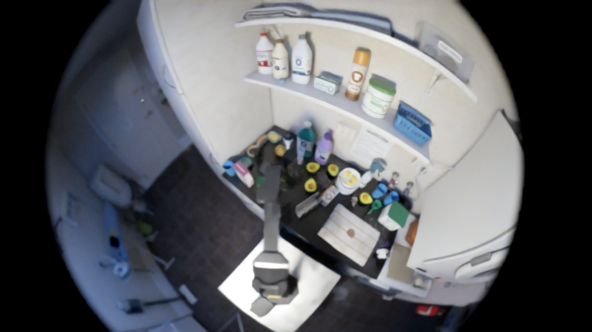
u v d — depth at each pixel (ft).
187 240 4.832
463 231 0.659
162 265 4.006
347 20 0.816
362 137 2.530
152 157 5.875
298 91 1.888
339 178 2.743
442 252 0.858
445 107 1.057
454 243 0.724
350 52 1.562
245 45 1.929
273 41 2.099
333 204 2.717
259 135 3.792
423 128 1.383
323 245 2.296
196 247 4.706
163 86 2.014
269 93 3.207
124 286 1.372
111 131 3.203
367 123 1.537
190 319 2.562
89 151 2.248
